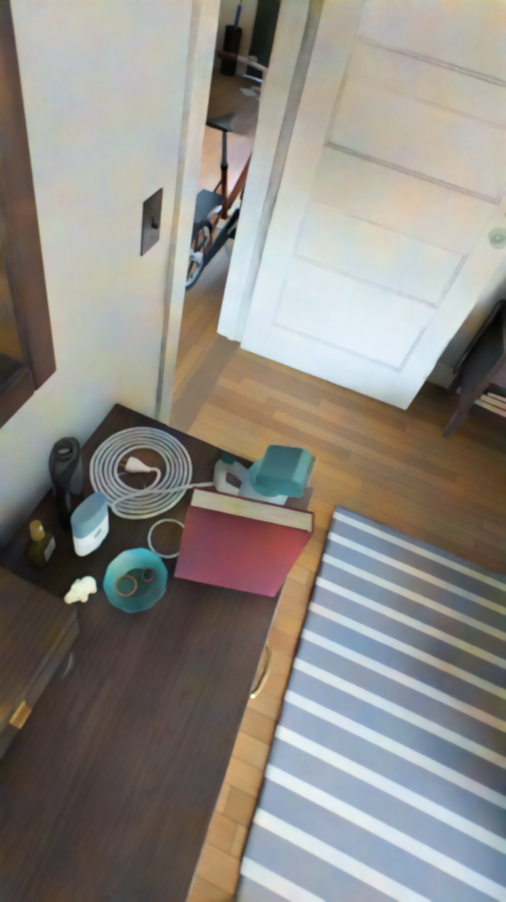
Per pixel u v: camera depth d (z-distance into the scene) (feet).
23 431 2.482
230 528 2.237
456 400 8.216
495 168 5.221
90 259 2.471
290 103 5.543
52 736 2.138
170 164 2.936
